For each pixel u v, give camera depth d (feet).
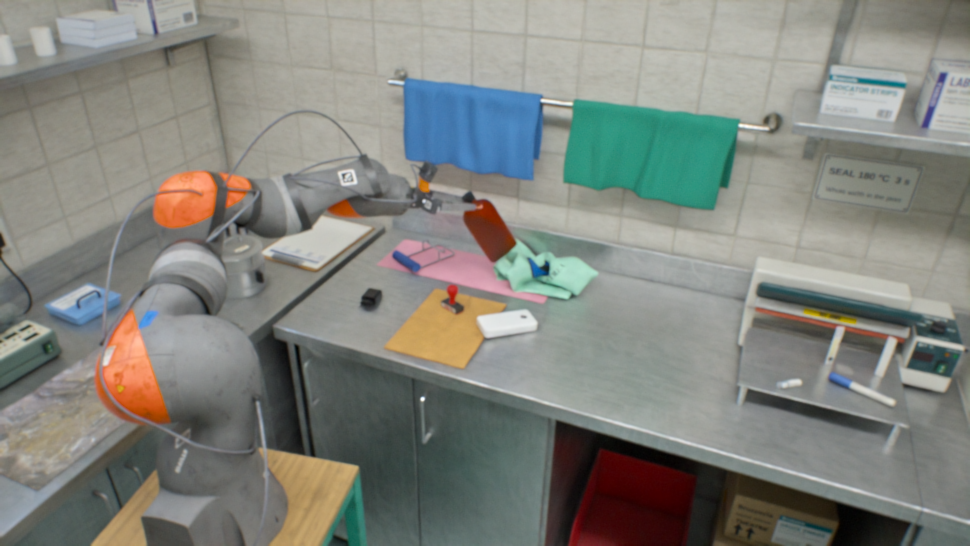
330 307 5.980
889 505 4.203
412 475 6.064
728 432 4.681
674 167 5.579
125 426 4.680
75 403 4.864
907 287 5.305
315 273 6.484
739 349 5.502
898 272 5.575
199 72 7.297
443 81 6.395
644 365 5.312
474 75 6.244
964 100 4.290
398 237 7.139
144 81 6.681
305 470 4.658
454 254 6.798
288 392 6.504
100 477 4.602
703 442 4.596
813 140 5.338
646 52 5.558
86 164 6.288
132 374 3.412
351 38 6.569
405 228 7.289
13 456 4.420
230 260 5.884
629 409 4.873
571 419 4.902
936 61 4.505
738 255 6.045
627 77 5.711
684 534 6.695
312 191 4.993
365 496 6.494
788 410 4.879
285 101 7.229
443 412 5.528
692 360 5.372
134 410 3.455
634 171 5.795
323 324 5.755
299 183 4.991
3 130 5.534
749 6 5.115
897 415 4.544
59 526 4.377
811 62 5.129
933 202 5.236
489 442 5.477
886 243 5.508
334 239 7.052
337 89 6.902
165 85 6.923
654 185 5.734
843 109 4.650
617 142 5.671
